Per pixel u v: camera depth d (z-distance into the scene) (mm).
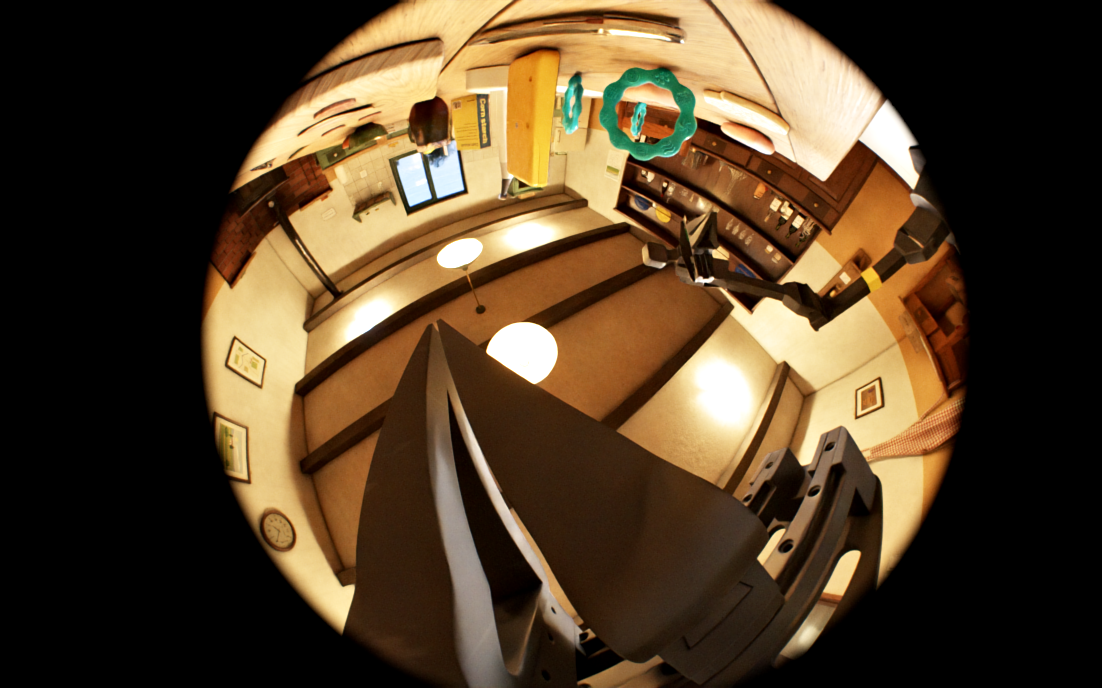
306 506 475
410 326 1700
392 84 50
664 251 410
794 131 90
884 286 715
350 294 1677
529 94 108
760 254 1687
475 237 2530
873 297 844
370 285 1842
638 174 2287
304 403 1000
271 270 761
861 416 806
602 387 1656
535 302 2033
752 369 1939
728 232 1856
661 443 1458
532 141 143
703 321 2204
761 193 1227
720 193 1682
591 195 3166
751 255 1775
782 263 1532
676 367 1690
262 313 629
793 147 140
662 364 1837
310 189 839
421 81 69
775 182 980
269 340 701
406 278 2024
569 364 1728
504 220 2637
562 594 788
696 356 1932
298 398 942
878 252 674
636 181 2375
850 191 549
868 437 634
